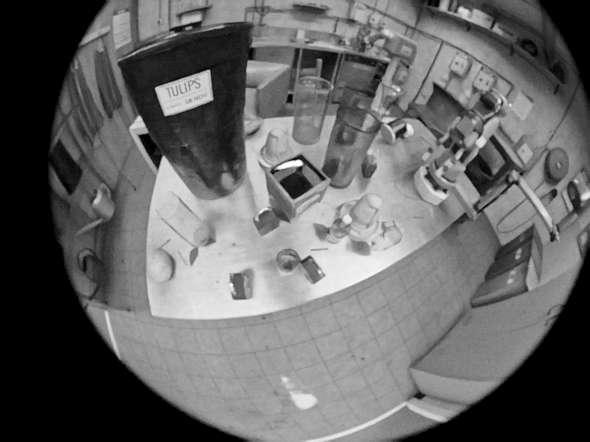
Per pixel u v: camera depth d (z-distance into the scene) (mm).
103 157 670
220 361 458
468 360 277
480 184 670
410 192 518
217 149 264
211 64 153
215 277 256
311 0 1584
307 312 856
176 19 999
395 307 939
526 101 912
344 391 452
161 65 103
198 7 977
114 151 865
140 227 813
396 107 3196
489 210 1726
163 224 279
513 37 611
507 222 1398
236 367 466
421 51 2340
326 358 646
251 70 1431
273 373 506
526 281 415
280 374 510
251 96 1390
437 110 2441
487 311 596
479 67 1391
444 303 953
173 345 379
